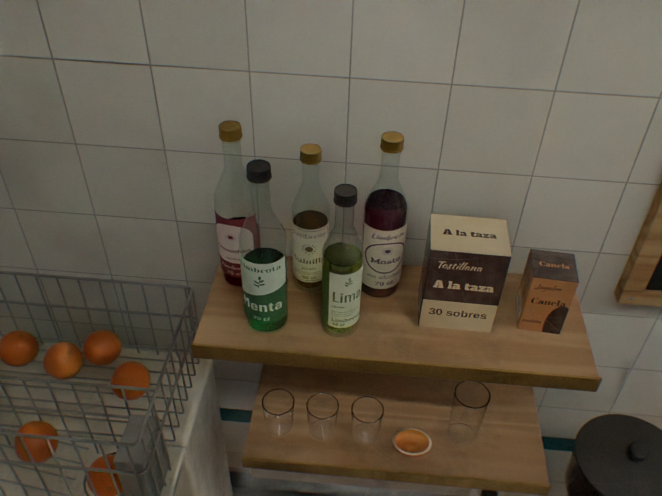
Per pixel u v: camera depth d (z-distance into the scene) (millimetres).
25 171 1158
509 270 1213
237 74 1001
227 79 1008
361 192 1126
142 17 954
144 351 1362
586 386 1037
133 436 1050
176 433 1218
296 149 1080
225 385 1517
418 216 1149
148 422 1014
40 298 1375
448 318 1087
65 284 1340
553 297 1048
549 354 1068
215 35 963
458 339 1087
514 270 1212
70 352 1242
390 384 1415
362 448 1296
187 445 1213
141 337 1430
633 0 880
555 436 1538
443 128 1031
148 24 961
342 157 1083
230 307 1128
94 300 1364
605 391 1416
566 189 1086
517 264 1202
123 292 1242
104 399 1270
